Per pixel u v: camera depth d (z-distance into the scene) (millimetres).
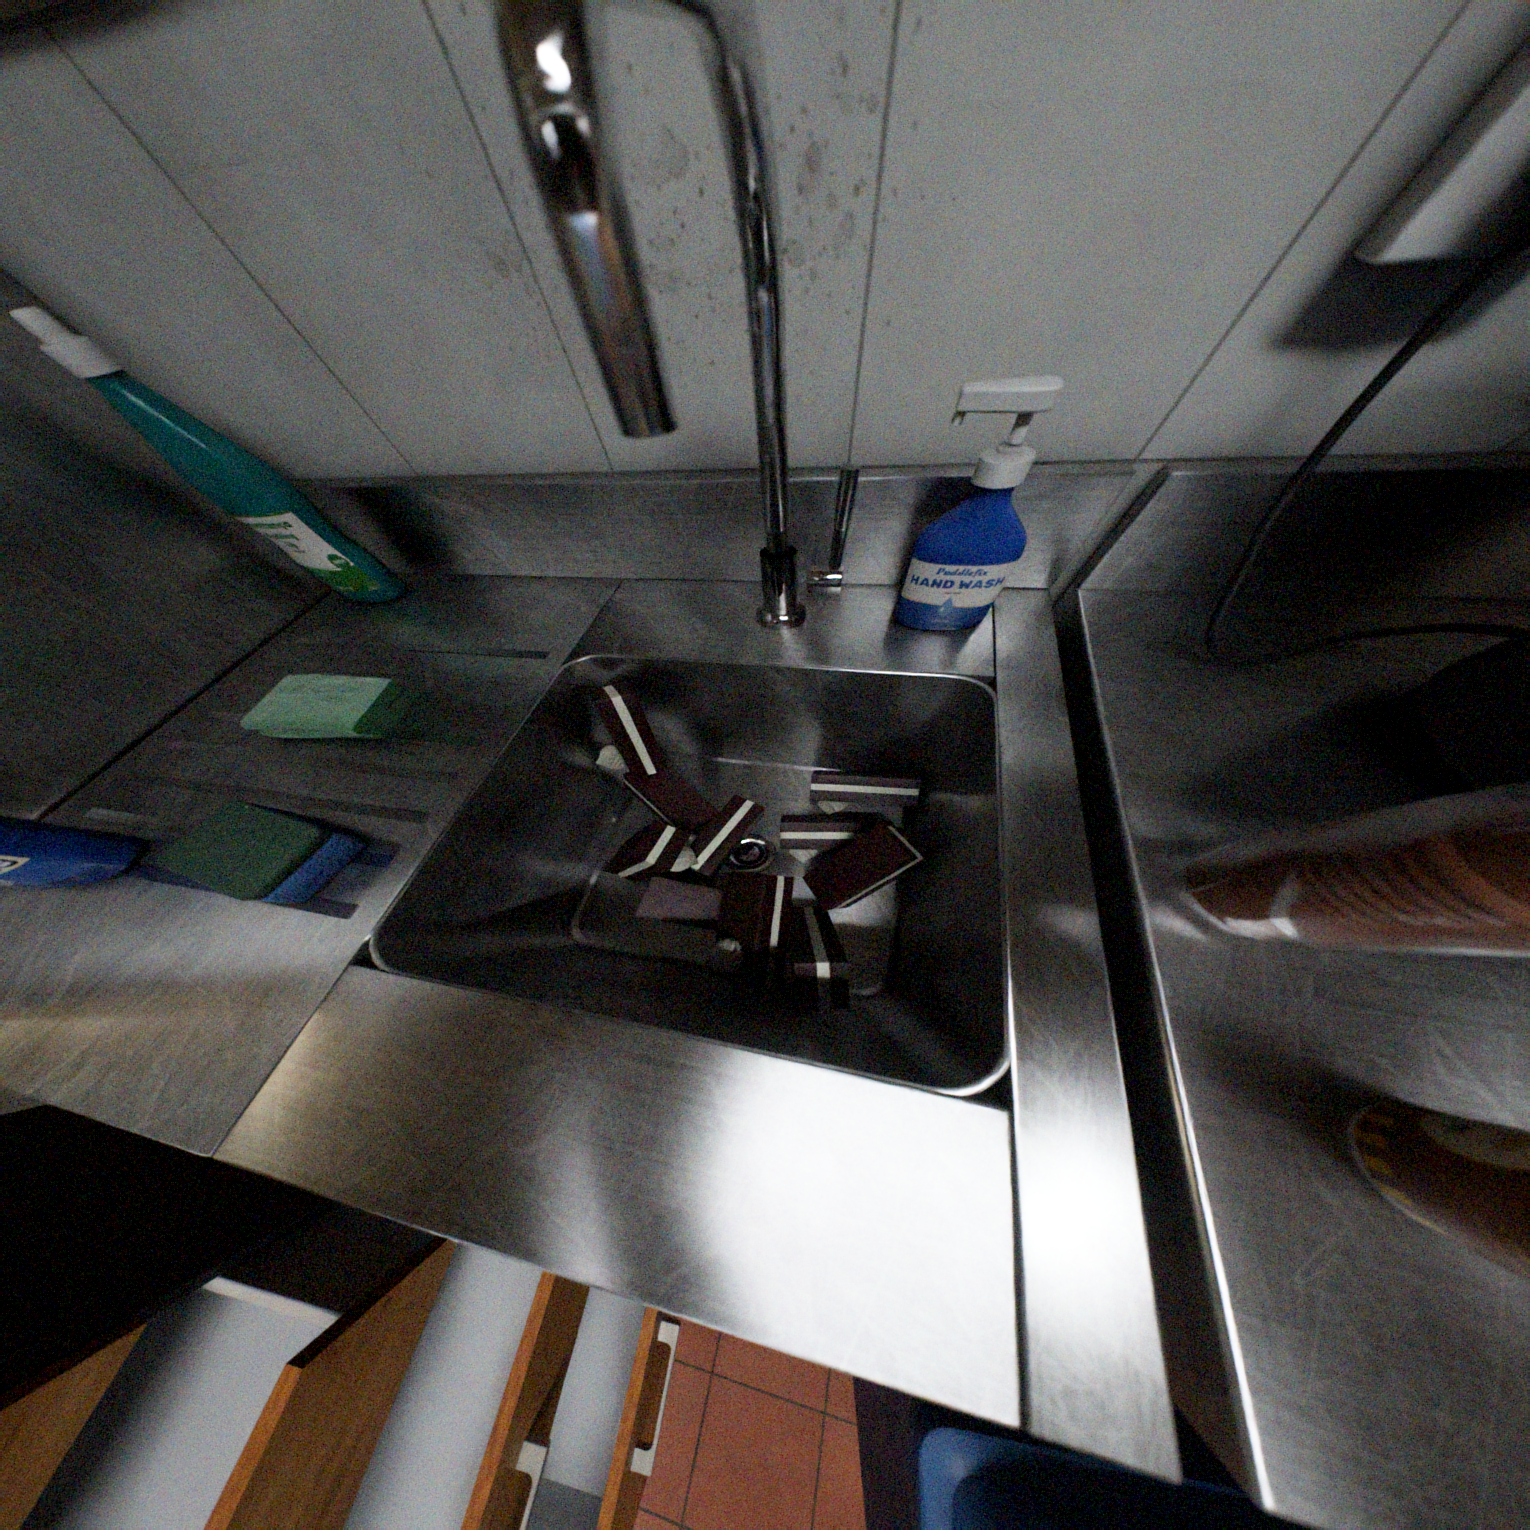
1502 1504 122
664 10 89
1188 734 269
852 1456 633
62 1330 301
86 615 321
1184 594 338
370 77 182
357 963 243
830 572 307
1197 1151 166
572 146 73
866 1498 454
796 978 287
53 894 280
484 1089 199
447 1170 184
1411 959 194
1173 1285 161
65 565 308
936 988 284
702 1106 188
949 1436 245
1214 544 299
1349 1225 153
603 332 95
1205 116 161
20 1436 265
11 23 183
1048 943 211
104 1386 297
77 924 266
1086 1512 225
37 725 310
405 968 241
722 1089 191
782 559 322
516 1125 190
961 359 238
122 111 201
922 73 162
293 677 340
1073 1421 136
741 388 267
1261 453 257
